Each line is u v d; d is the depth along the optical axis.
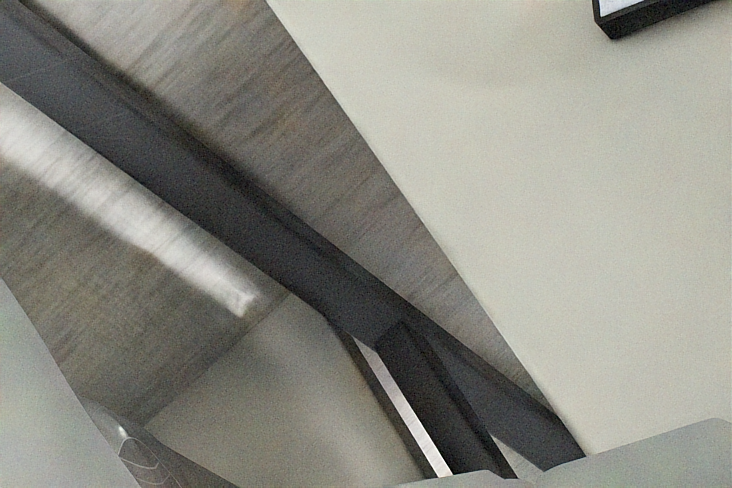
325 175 0.718
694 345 0.237
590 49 0.272
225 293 0.735
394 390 0.808
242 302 0.742
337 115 0.703
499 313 0.259
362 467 0.666
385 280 0.765
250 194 0.651
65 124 0.600
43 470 0.141
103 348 0.728
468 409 0.685
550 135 0.269
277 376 0.712
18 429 0.145
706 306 0.238
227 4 0.654
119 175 0.680
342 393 0.688
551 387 0.248
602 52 0.270
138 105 0.615
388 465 0.659
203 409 0.728
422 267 0.769
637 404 0.238
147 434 0.522
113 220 0.692
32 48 0.578
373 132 0.291
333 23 0.309
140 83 0.660
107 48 0.645
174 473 0.505
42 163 0.664
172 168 0.627
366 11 0.305
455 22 0.292
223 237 0.654
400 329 0.710
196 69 0.665
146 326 0.730
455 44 0.289
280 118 0.693
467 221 0.271
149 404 0.756
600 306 0.249
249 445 0.704
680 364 0.237
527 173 0.268
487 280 0.263
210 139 0.686
